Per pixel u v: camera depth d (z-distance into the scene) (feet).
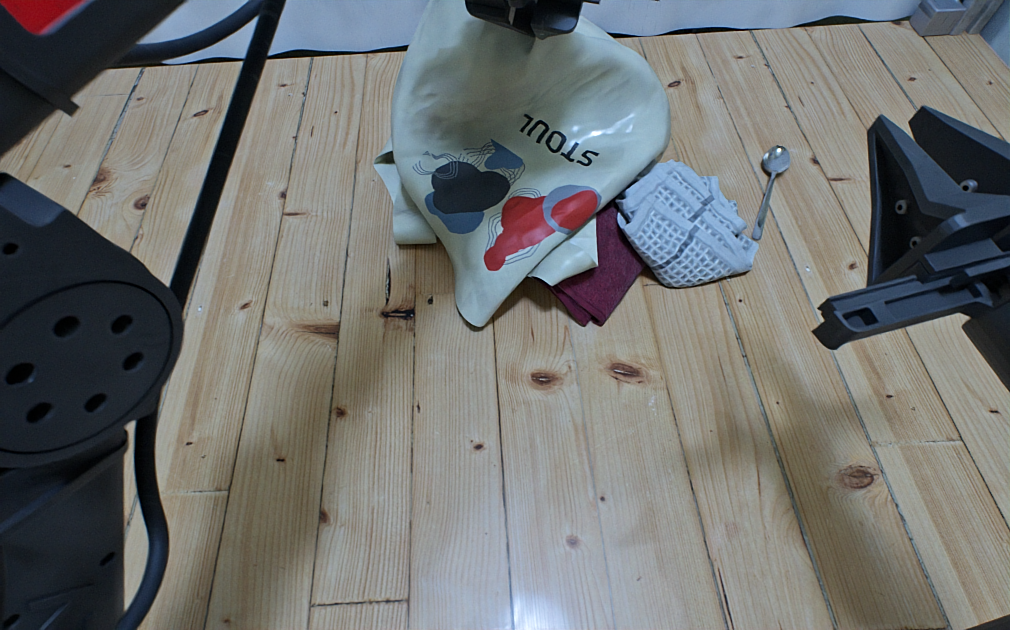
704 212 1.695
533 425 1.532
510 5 1.121
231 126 0.687
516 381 1.603
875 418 1.516
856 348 1.630
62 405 0.452
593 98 1.637
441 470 1.473
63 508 0.564
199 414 1.575
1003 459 1.449
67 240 0.398
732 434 1.503
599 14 2.417
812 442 1.486
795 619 1.271
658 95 1.669
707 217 1.692
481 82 1.464
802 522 1.380
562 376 1.607
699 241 1.659
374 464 1.486
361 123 2.212
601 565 1.341
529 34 1.330
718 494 1.421
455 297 1.724
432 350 1.663
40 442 0.449
